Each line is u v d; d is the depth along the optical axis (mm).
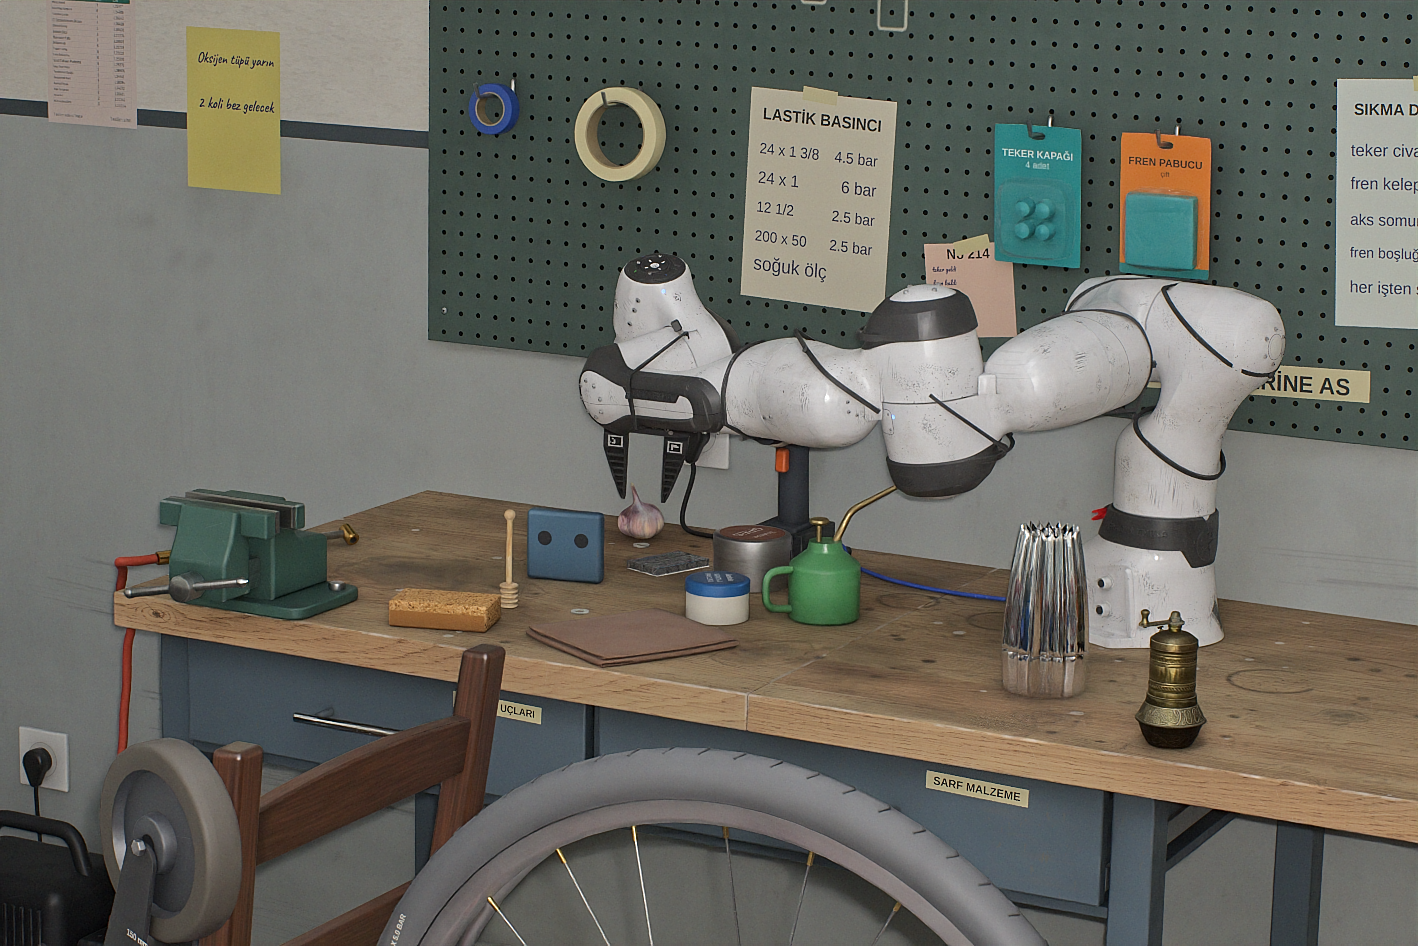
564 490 4195
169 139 4389
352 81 4238
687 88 3987
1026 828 3280
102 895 4323
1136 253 3705
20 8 4467
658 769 2187
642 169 3961
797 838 2152
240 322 4386
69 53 4440
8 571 4648
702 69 3973
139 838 2302
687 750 2189
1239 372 3477
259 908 4542
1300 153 3645
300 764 3708
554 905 4312
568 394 4167
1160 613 3568
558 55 4062
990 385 3358
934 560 3956
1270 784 3114
